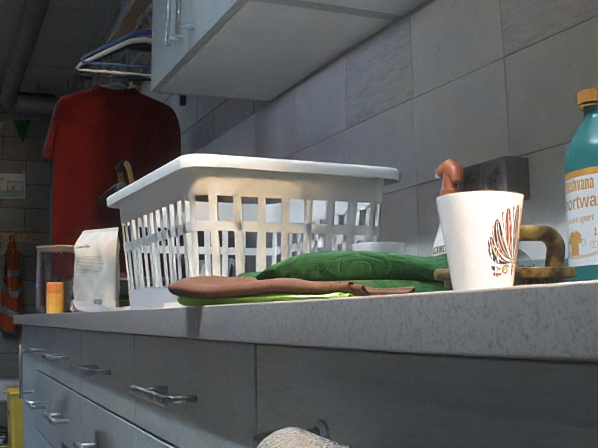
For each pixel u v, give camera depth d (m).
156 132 3.052
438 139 1.576
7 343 6.682
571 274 0.899
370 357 0.548
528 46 1.331
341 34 1.831
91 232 2.085
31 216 6.865
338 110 1.979
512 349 0.364
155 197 1.497
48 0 4.145
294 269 0.952
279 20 1.737
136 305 1.652
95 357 1.503
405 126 1.690
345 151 1.939
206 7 1.819
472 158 1.472
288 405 0.672
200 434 0.893
